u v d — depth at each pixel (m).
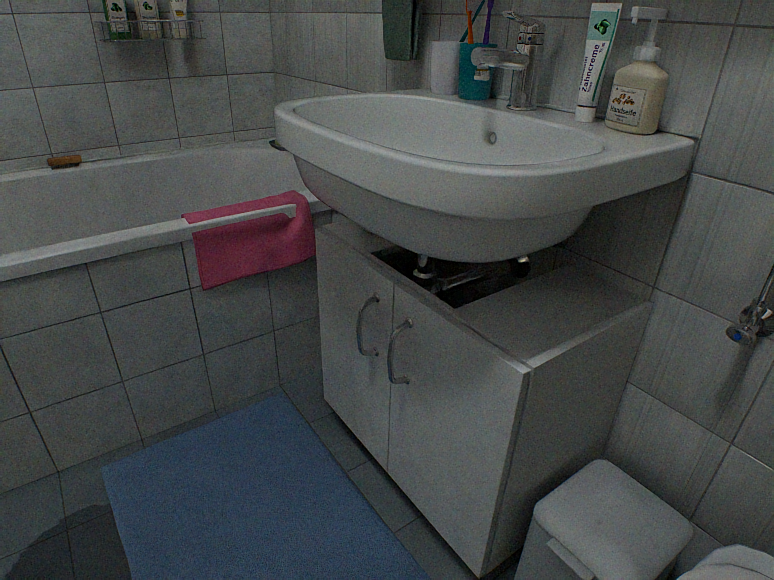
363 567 0.975
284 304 1.356
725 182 0.680
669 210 0.757
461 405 0.790
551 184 0.518
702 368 0.779
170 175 1.663
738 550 0.598
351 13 1.306
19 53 1.348
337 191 0.712
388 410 1.013
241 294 1.263
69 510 1.076
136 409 1.223
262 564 0.975
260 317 1.327
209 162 1.713
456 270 1.234
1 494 1.103
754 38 0.604
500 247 0.592
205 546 1.004
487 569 0.897
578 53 0.810
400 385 0.941
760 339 0.695
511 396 0.682
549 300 0.817
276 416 1.335
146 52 1.534
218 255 1.173
